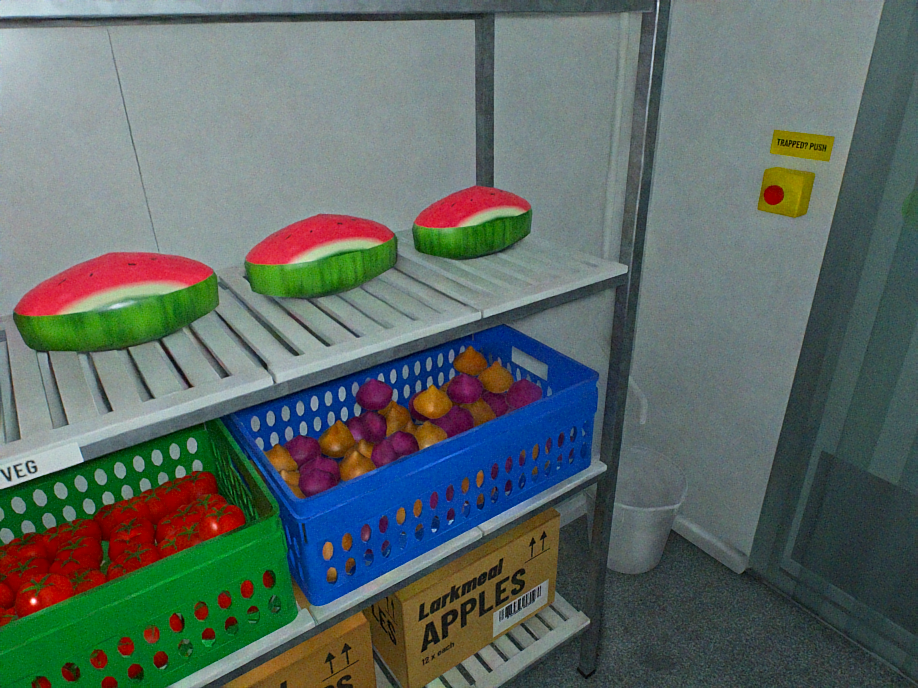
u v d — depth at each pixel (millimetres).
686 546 1845
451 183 1288
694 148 1535
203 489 1076
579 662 1480
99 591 700
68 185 904
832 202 1307
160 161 963
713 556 1795
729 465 1706
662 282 1725
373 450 1163
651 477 1849
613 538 1704
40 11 491
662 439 1882
